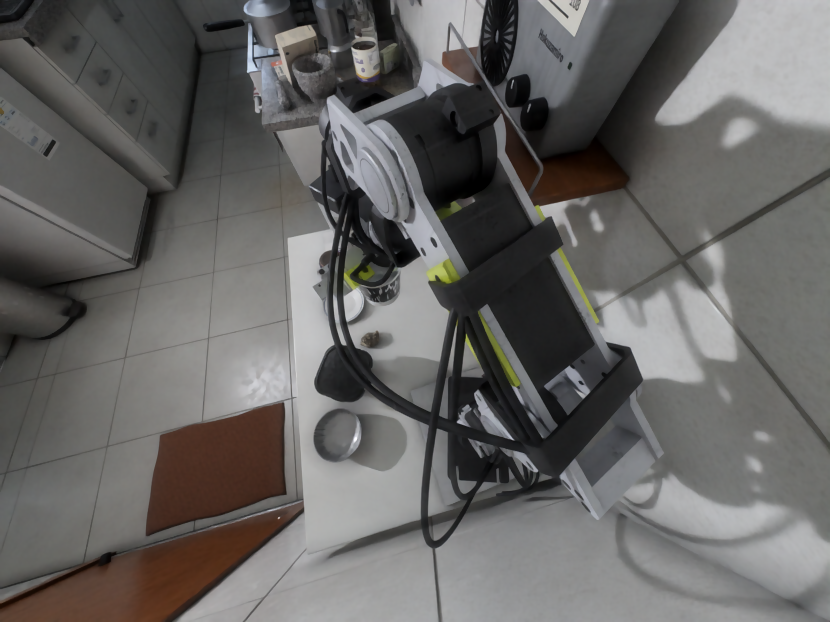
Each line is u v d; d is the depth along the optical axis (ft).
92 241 4.605
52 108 4.549
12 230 4.088
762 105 0.548
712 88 0.616
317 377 1.839
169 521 3.697
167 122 6.308
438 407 0.475
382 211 0.536
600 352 0.527
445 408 1.958
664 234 0.797
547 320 0.504
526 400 0.503
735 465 0.753
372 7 4.551
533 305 0.498
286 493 3.835
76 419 4.287
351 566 1.523
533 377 0.493
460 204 2.549
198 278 5.336
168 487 3.867
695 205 0.701
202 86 8.130
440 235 0.452
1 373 4.610
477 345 0.443
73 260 4.859
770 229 0.577
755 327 0.639
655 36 0.618
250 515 3.653
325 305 2.321
